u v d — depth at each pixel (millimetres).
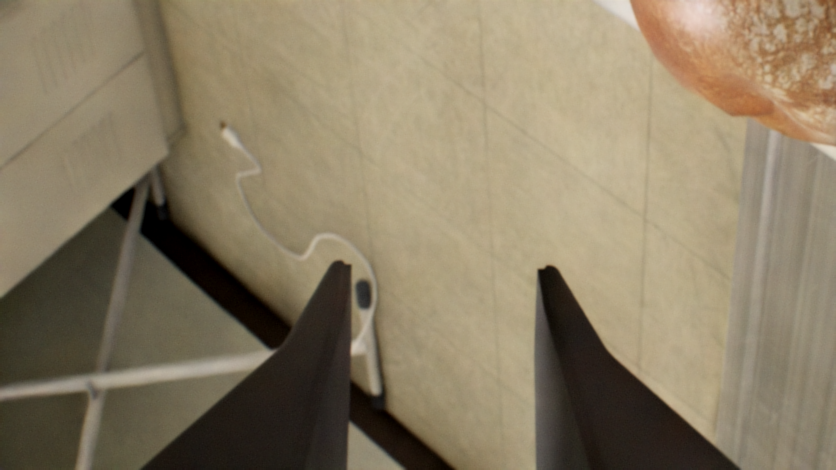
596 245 2400
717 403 2396
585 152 2294
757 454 757
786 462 744
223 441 180
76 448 3210
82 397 3286
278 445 180
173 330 3393
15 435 3227
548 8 2178
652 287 2355
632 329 2453
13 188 2883
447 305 2836
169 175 3433
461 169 2558
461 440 3092
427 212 2710
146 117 3096
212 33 2930
